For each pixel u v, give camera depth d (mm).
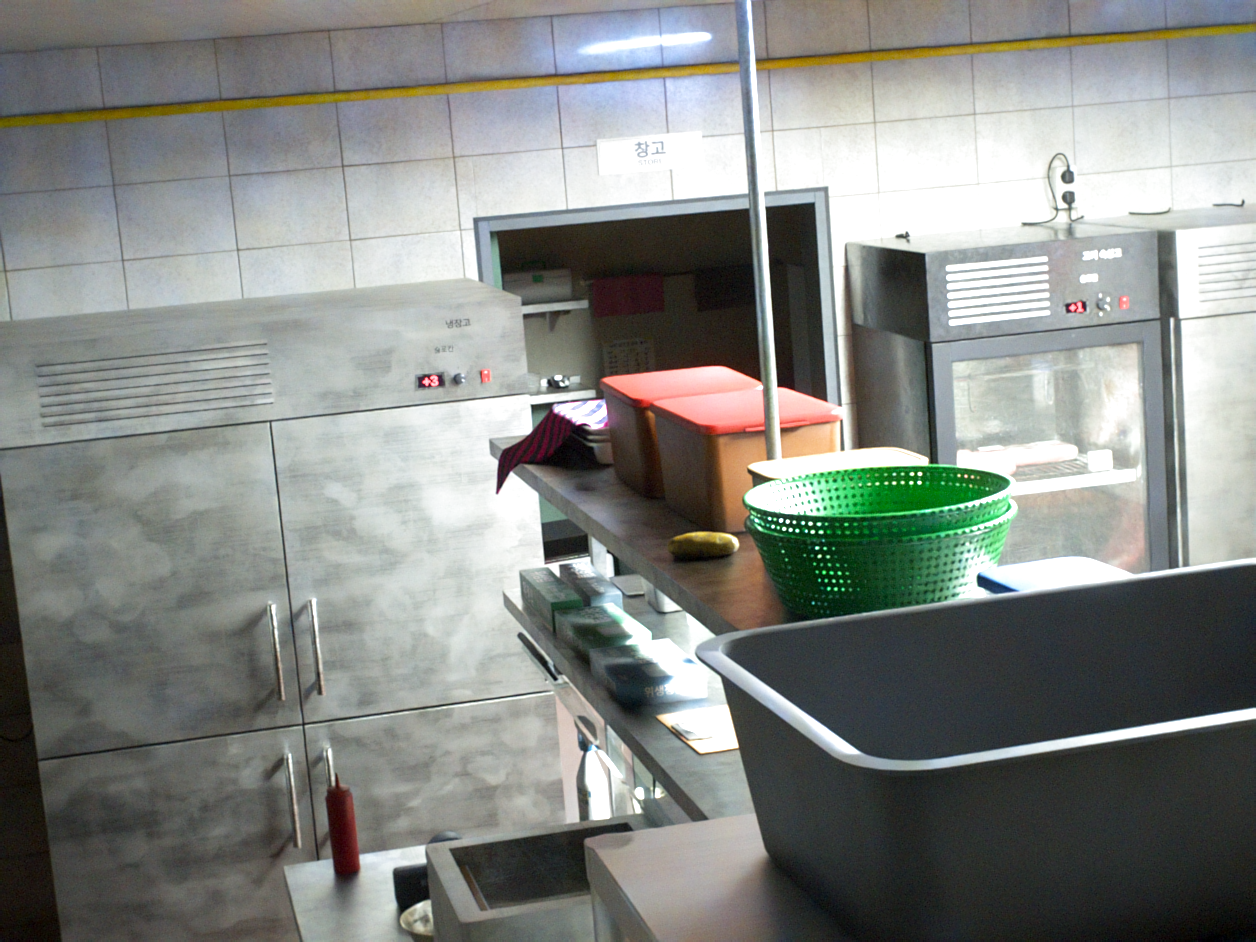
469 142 6115
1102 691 1754
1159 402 5998
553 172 6181
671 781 3235
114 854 5392
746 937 1506
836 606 2744
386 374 5364
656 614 4242
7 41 5127
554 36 6122
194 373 5260
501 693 5550
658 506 3623
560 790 5626
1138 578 1767
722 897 1584
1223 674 1780
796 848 1564
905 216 6435
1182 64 6556
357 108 6032
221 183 5981
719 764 3276
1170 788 1393
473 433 5430
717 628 2867
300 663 5422
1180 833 1405
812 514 2974
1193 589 1772
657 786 7623
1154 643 1764
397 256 6119
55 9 3982
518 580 5514
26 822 6133
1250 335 5973
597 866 1688
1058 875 1390
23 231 5884
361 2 4595
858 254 6299
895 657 1710
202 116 5942
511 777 5591
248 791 5443
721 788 3163
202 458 5290
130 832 5393
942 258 5797
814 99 6318
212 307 5815
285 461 5336
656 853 1686
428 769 5538
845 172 6373
